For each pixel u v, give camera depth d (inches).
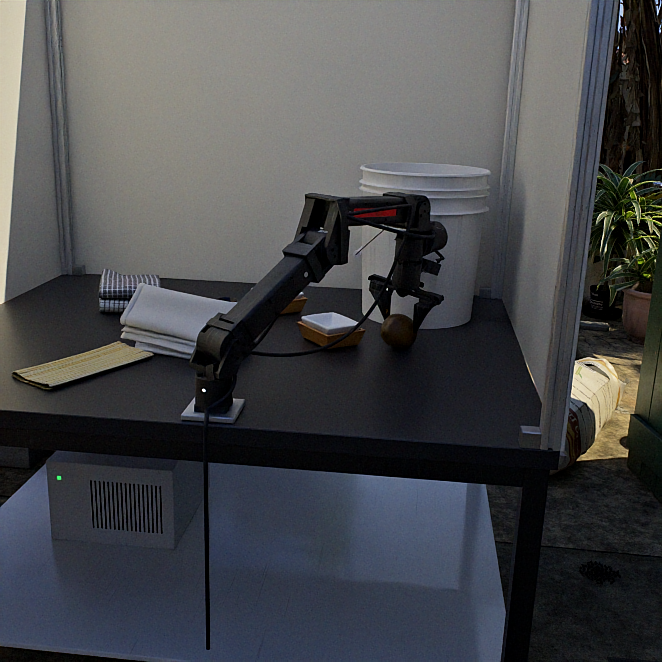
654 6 210.79
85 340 66.56
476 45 79.22
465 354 66.02
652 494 104.28
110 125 85.54
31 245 82.15
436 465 49.80
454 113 81.21
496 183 82.63
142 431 51.03
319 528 76.05
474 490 84.40
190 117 84.34
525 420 52.74
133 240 88.75
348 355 64.83
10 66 75.86
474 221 71.82
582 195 44.05
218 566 69.45
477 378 60.42
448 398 56.19
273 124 83.56
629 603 81.32
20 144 78.64
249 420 51.34
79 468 70.51
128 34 82.74
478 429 51.06
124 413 51.83
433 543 74.09
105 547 71.78
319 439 49.79
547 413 47.64
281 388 57.10
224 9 81.00
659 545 92.23
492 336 71.30
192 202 86.82
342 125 82.80
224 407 51.29
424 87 80.86
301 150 83.97
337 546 73.10
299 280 54.18
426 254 64.31
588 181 43.76
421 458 49.36
